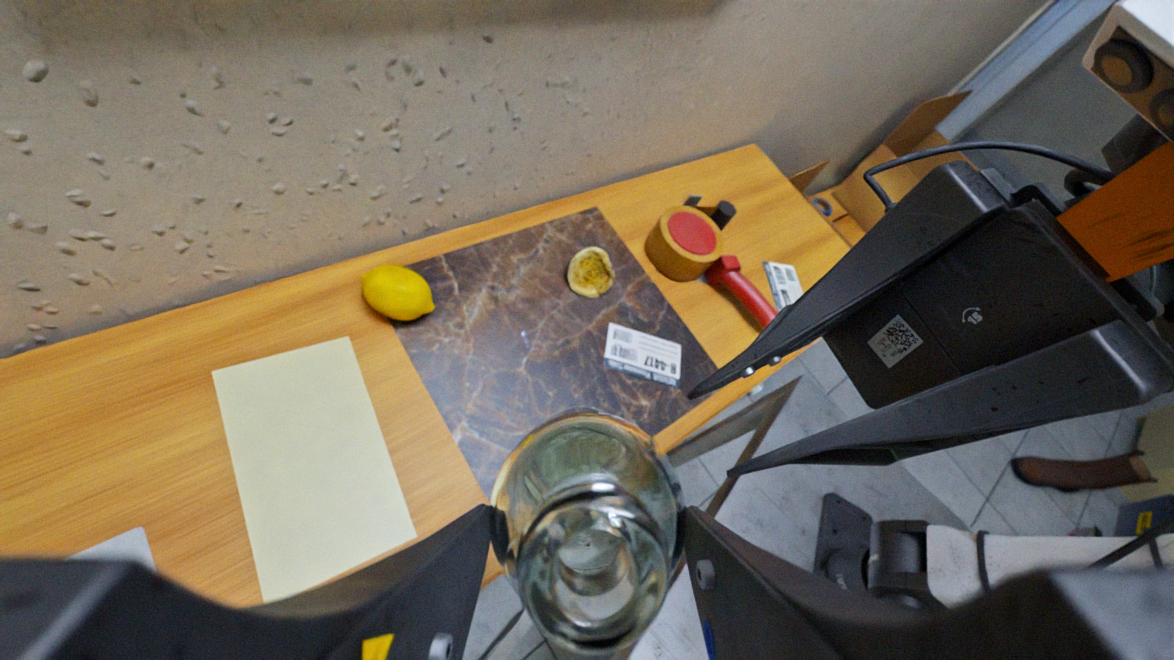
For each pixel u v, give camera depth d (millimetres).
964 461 1831
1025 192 151
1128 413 2374
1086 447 2126
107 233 366
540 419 511
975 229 173
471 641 1052
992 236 151
